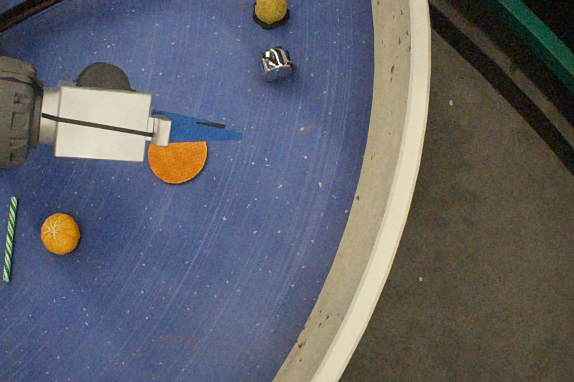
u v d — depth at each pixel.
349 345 0.529
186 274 0.678
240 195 0.700
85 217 0.705
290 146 0.713
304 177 0.701
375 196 0.620
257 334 0.654
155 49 0.763
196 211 0.698
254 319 0.659
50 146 0.735
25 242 0.701
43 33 0.789
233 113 0.729
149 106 0.449
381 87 0.706
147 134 0.454
